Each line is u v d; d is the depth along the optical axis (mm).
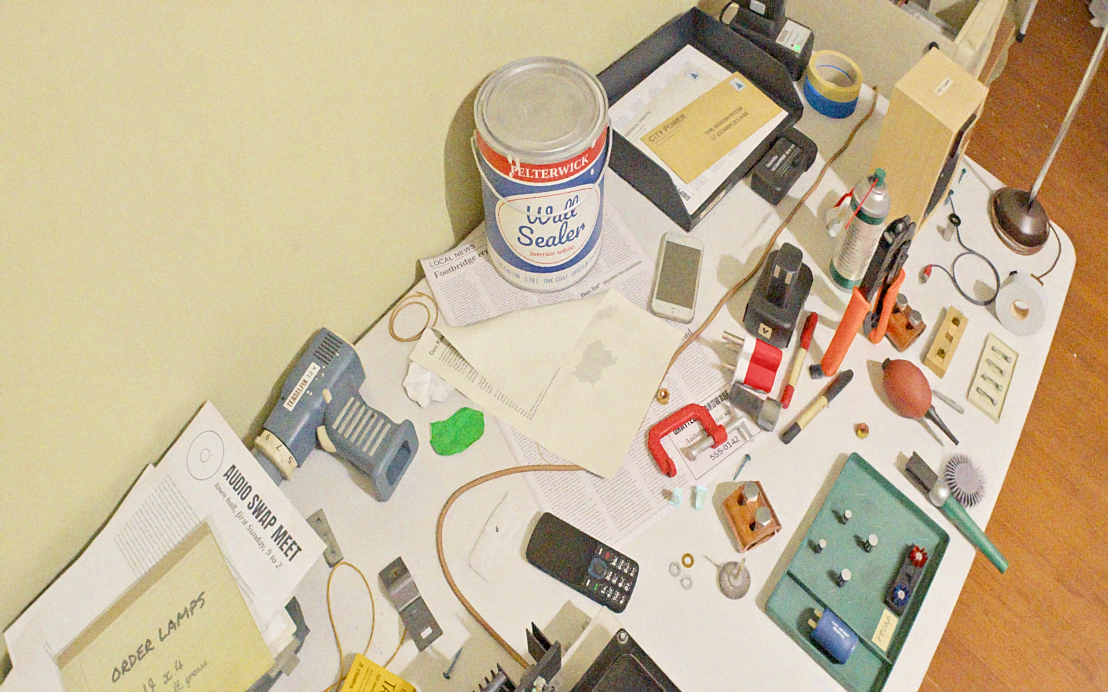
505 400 875
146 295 642
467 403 873
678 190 1043
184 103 587
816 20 1333
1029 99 2454
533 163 806
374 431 789
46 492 626
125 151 557
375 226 879
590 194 870
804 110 1159
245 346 786
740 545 774
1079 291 1977
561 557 765
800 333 931
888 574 766
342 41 704
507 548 782
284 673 676
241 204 694
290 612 675
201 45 574
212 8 566
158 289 651
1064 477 1660
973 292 974
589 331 926
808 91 1161
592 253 957
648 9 1150
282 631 640
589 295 956
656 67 1190
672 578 769
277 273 779
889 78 1281
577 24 1017
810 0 1318
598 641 681
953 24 1366
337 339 836
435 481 821
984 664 1433
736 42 1164
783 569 773
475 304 946
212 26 574
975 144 2293
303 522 691
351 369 835
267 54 637
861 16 1256
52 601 633
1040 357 919
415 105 837
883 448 848
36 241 518
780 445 850
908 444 851
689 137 1095
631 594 750
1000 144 2303
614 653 642
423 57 809
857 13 1259
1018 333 932
